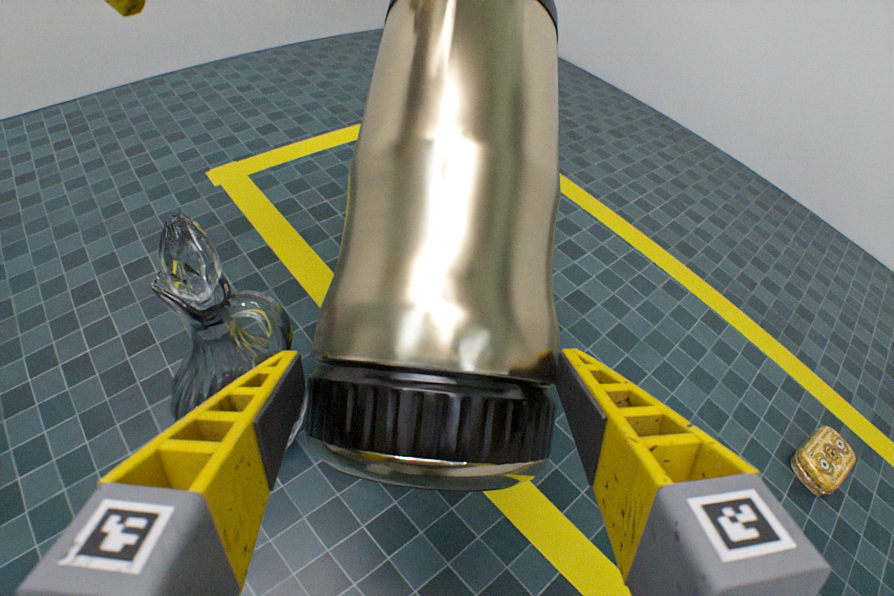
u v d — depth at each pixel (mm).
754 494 72
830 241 593
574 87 766
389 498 287
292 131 543
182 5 568
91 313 334
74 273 356
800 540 62
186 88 589
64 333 317
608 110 725
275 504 271
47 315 324
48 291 339
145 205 424
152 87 583
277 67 660
